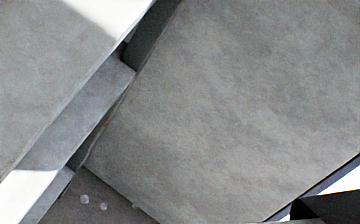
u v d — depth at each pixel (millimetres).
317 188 1147
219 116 1144
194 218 1422
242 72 1042
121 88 1036
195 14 1007
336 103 984
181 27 1042
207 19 1001
